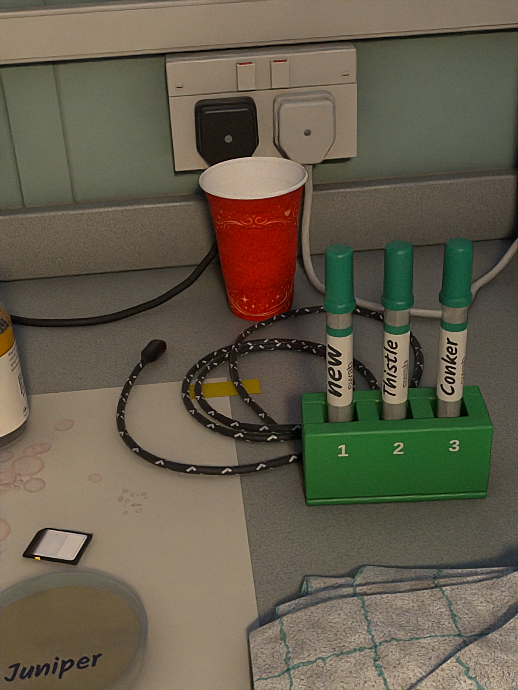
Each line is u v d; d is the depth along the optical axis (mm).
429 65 799
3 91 776
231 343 737
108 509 580
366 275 821
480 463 559
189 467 600
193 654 484
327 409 576
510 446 615
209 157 763
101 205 819
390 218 845
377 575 509
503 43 796
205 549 547
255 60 752
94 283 831
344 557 537
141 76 781
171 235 833
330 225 843
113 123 798
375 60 793
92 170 816
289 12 749
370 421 555
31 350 741
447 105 818
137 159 815
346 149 795
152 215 822
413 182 832
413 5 756
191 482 598
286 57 753
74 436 644
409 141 831
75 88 780
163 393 683
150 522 569
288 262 742
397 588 487
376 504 574
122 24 741
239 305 758
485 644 436
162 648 488
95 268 841
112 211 816
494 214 853
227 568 534
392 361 541
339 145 793
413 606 468
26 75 771
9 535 564
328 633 457
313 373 696
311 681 439
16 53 744
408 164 841
